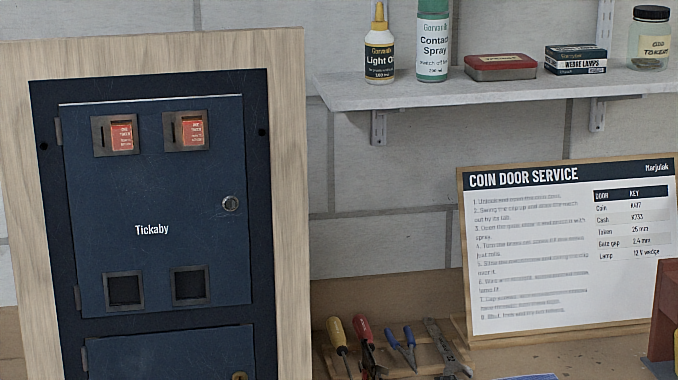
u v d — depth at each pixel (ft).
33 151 4.147
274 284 4.544
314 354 5.905
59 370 4.511
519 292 5.986
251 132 4.278
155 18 5.410
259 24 5.523
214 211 4.359
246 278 4.497
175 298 4.461
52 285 4.365
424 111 5.876
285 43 4.182
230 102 4.205
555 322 6.023
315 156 5.852
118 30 5.396
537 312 6.004
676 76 5.487
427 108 5.873
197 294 4.493
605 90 5.313
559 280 6.027
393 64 5.355
